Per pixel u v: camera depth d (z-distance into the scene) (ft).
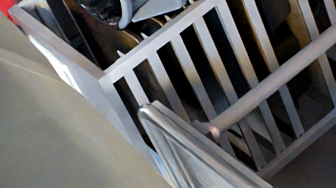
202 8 7.663
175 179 8.000
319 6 10.655
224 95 8.366
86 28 9.001
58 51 7.877
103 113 8.011
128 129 7.738
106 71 7.439
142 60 7.538
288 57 9.023
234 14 8.586
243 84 8.817
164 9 7.346
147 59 7.696
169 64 8.505
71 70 7.947
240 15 8.482
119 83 9.461
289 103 8.819
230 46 8.442
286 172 9.955
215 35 8.580
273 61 8.475
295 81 9.202
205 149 6.796
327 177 9.704
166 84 7.883
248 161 9.206
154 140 7.685
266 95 7.293
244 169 6.561
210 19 8.416
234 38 8.098
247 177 6.487
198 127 7.134
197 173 7.725
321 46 7.427
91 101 8.108
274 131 8.862
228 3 8.533
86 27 8.992
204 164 6.760
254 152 8.827
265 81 7.315
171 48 8.135
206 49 7.972
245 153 9.257
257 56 8.792
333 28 7.484
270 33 8.628
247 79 8.438
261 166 8.961
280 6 8.604
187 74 7.969
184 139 6.951
